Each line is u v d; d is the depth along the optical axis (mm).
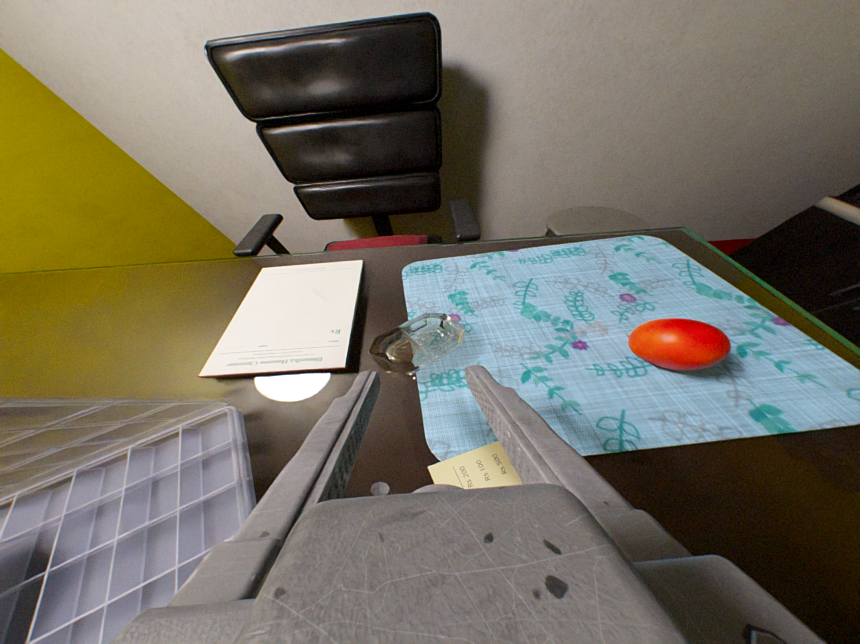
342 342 233
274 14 474
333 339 236
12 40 499
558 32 504
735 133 692
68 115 599
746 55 542
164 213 797
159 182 790
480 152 727
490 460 163
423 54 462
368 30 431
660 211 950
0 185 495
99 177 646
